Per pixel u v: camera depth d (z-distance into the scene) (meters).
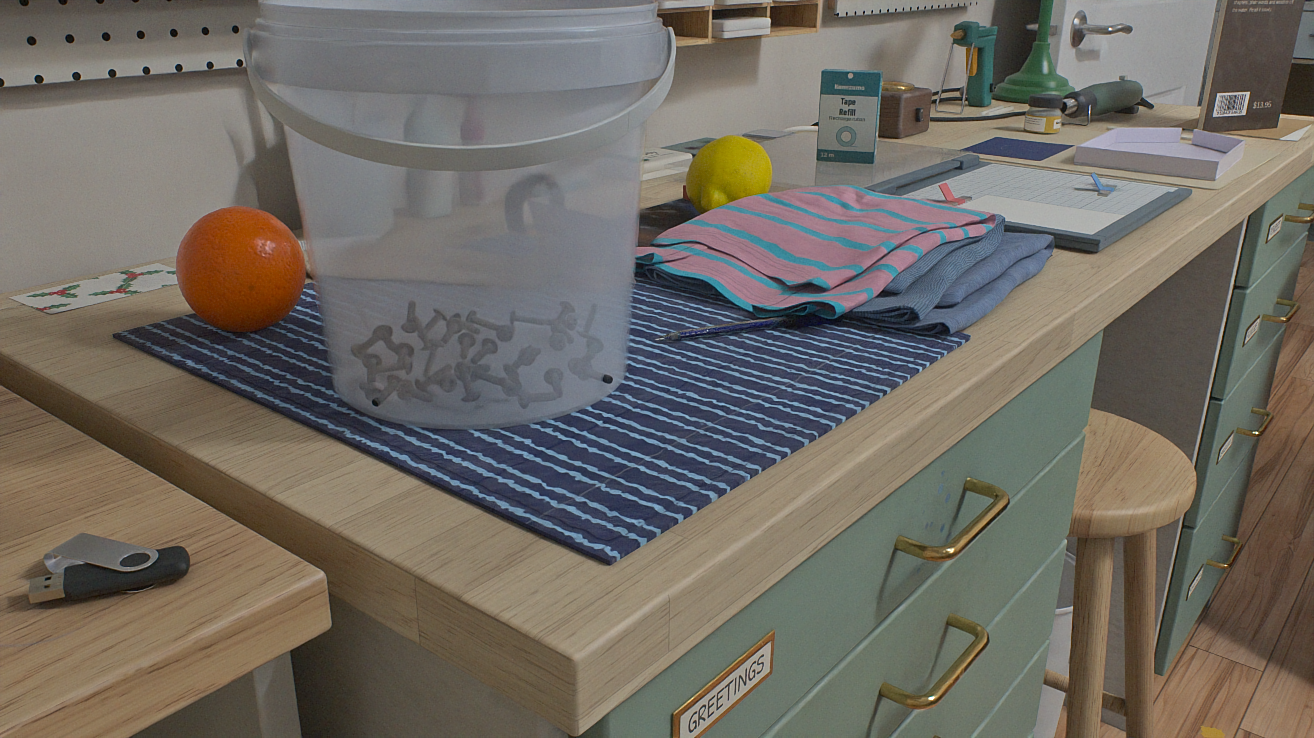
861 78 1.122
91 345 0.667
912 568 0.656
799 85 1.548
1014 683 0.920
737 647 0.500
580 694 0.388
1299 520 2.229
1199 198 1.095
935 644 0.725
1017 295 0.783
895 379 0.621
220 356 0.645
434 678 0.461
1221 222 1.073
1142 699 1.275
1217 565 1.638
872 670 0.644
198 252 0.641
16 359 0.644
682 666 0.465
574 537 0.453
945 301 0.732
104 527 0.461
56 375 0.621
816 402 0.588
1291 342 3.242
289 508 0.481
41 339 0.676
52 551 0.423
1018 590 0.865
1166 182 1.159
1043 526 0.867
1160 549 1.509
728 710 0.505
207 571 0.430
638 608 0.409
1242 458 1.687
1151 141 1.376
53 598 0.405
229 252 0.639
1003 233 0.877
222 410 0.577
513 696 0.410
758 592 0.478
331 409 0.573
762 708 0.537
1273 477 2.410
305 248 0.864
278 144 0.924
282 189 0.937
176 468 0.542
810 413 0.574
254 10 0.853
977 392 0.637
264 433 0.551
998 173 1.158
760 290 0.754
